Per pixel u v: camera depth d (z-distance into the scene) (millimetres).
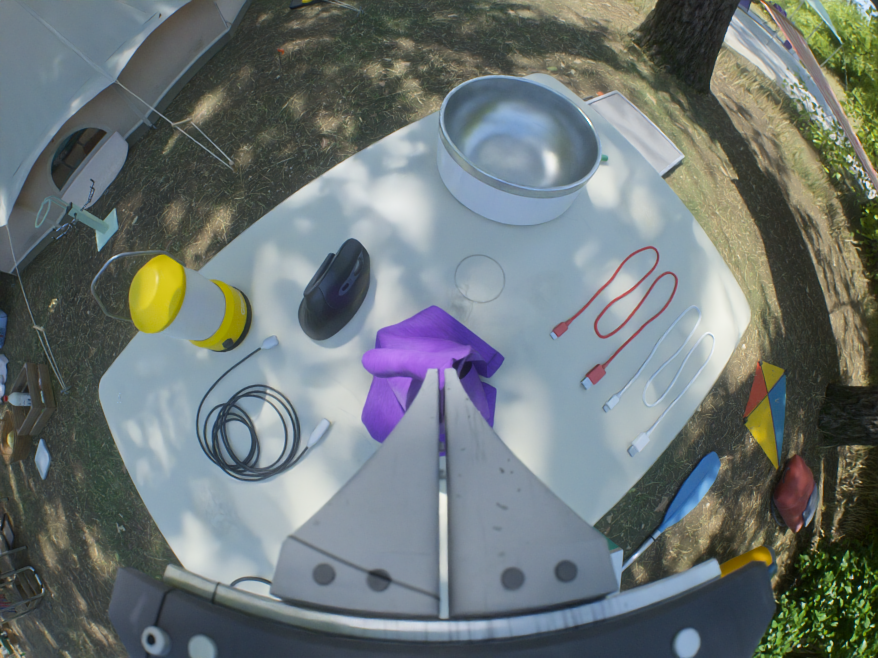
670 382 351
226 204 1153
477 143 390
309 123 1227
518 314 363
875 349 1109
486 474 68
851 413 764
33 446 914
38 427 898
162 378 342
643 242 383
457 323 356
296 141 1208
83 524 865
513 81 335
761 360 1048
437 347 307
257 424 337
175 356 348
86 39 526
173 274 222
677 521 933
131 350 347
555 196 311
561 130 368
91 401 992
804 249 1210
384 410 327
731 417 1025
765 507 939
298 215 381
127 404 334
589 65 1351
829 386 1026
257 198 1156
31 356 1011
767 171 1309
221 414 337
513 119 387
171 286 219
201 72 1351
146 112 1168
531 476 67
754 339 1088
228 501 319
